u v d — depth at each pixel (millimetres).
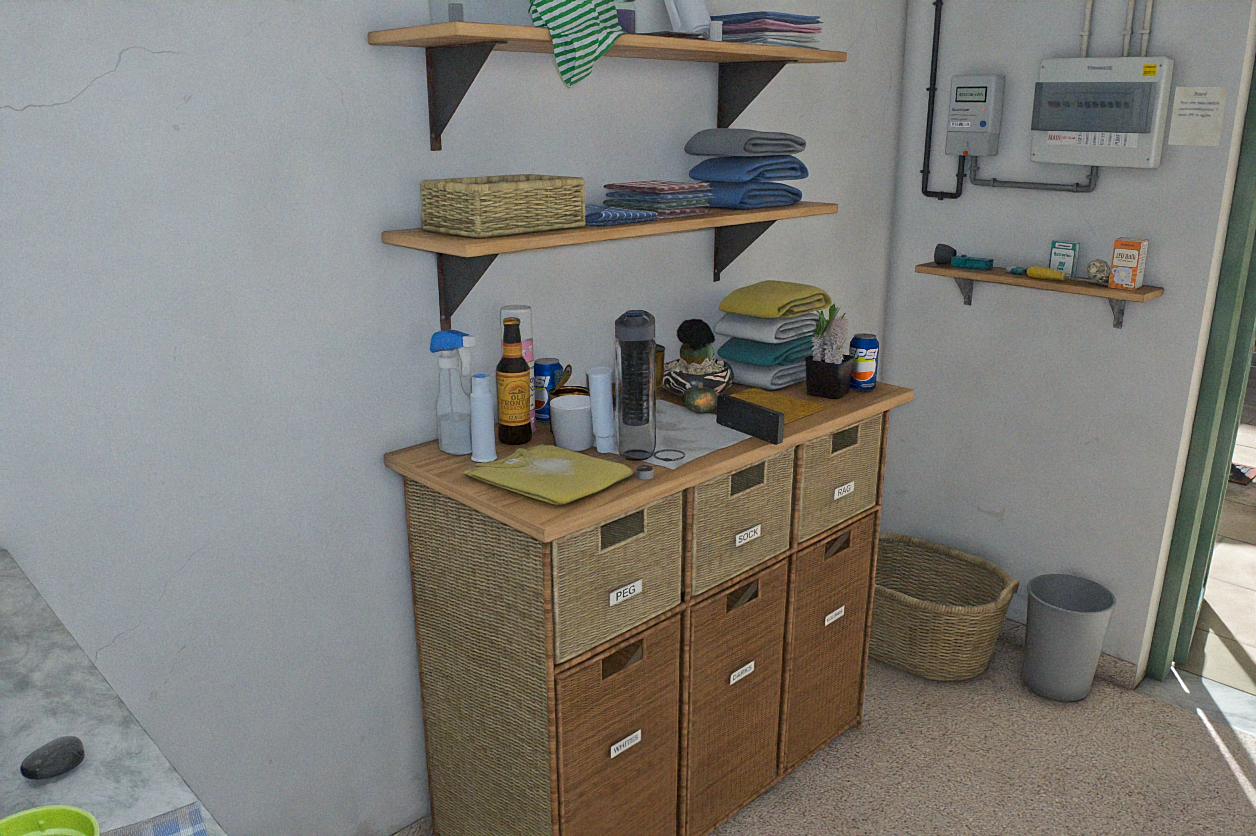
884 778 2206
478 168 1731
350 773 1820
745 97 2091
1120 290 2231
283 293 1523
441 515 1716
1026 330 2546
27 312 1269
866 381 2079
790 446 1818
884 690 2548
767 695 2039
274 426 1561
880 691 2544
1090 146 2273
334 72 1501
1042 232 2459
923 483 2874
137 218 1343
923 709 2464
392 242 1600
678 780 1918
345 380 1635
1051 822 2056
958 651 2532
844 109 2481
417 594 1811
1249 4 2021
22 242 1247
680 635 1821
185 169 1375
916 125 2645
